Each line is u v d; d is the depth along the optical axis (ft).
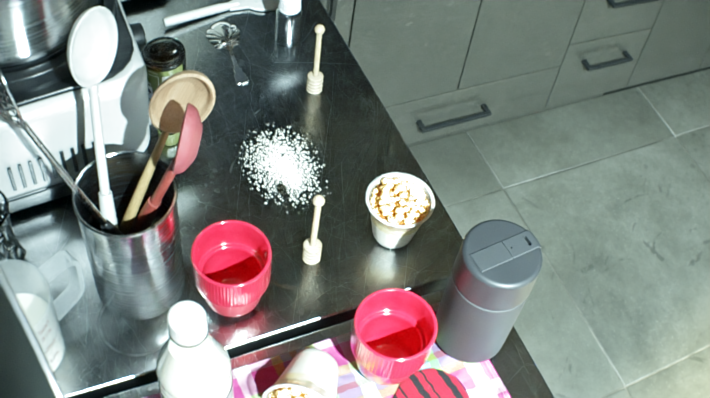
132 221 2.813
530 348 6.339
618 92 8.107
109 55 2.531
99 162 2.646
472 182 7.212
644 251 6.999
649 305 6.684
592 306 6.619
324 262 3.183
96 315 2.935
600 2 6.462
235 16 3.916
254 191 3.336
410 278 3.186
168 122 2.576
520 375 2.997
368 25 5.627
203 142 3.451
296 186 3.370
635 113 7.966
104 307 2.958
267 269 2.802
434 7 5.750
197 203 3.271
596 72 7.243
